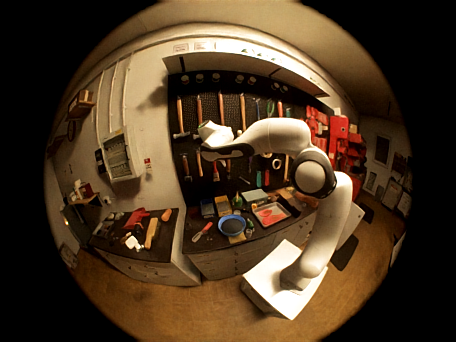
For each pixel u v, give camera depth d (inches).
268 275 16.19
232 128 28.63
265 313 13.45
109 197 25.08
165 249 18.43
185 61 14.83
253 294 22.32
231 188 35.79
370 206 38.59
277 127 9.38
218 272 26.69
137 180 27.39
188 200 33.52
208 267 23.58
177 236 25.96
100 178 21.34
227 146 13.28
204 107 24.56
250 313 16.51
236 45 17.53
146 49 9.75
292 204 27.07
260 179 36.83
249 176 35.80
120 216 24.93
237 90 24.45
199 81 20.50
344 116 25.84
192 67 18.36
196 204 34.81
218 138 16.43
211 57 15.23
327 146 42.36
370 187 53.31
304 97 29.02
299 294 9.18
